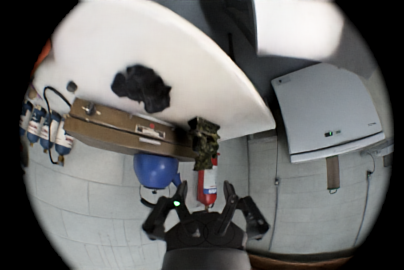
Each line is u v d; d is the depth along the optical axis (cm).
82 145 31.2
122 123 22.8
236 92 19.2
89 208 25.9
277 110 133.8
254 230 8.2
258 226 8.1
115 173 42.8
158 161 33.4
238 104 23.0
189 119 31.0
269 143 135.3
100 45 6.3
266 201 116.8
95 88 14.0
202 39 10.0
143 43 8.9
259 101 21.9
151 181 32.5
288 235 76.4
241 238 7.1
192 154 37.8
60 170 18.1
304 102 60.1
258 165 140.2
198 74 15.3
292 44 9.9
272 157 127.9
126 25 5.5
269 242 89.2
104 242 23.0
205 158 27.5
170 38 9.0
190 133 29.6
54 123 14.1
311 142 53.4
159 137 30.2
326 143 44.3
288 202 95.3
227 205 11.0
